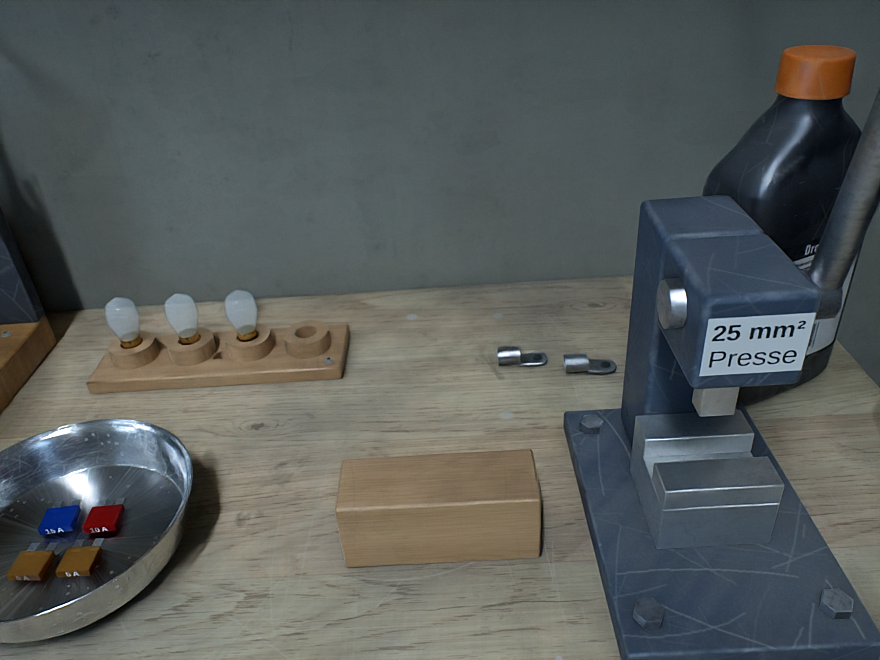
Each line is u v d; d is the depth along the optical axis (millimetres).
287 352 566
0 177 608
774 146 409
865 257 660
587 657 345
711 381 319
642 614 339
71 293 670
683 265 324
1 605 378
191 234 639
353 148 598
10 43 551
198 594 391
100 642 369
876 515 407
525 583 383
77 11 539
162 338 598
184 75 565
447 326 607
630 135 595
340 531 382
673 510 363
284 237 641
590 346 568
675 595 354
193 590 393
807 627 335
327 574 396
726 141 599
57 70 562
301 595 386
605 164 609
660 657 329
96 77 565
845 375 516
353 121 586
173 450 440
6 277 573
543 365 550
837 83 393
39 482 454
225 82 568
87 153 598
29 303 587
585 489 418
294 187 616
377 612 374
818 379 514
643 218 382
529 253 653
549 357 559
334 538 418
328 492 450
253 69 563
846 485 427
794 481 433
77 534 418
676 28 551
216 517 438
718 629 337
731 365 313
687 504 360
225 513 440
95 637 372
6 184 611
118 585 361
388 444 485
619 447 446
